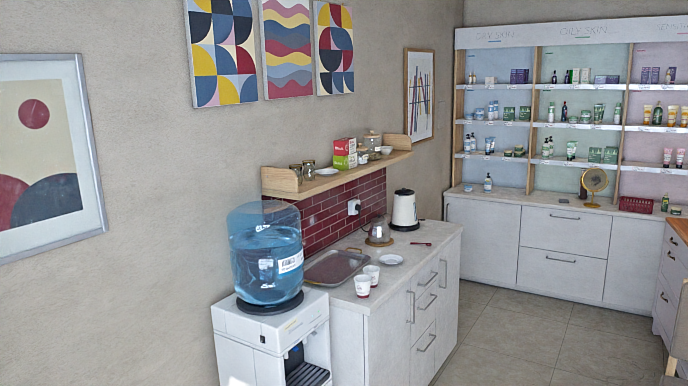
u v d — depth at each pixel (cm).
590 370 278.0
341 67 238.5
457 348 307.2
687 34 292.9
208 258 178.6
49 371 130.4
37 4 117.6
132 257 150.3
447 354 283.7
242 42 178.3
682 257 260.6
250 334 162.5
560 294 365.5
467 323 337.4
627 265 327.9
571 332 319.8
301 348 189.2
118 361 149.5
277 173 193.7
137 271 152.5
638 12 324.7
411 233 265.1
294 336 163.2
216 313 170.3
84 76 129.8
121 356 150.3
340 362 198.9
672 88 304.3
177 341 169.7
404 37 301.1
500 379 274.1
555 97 365.5
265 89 194.0
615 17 333.1
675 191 335.5
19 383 123.5
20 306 122.1
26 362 124.7
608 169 356.8
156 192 155.6
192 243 171.2
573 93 357.8
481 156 386.1
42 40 119.8
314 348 187.1
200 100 164.4
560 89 362.2
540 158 366.4
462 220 388.7
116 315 147.4
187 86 161.6
